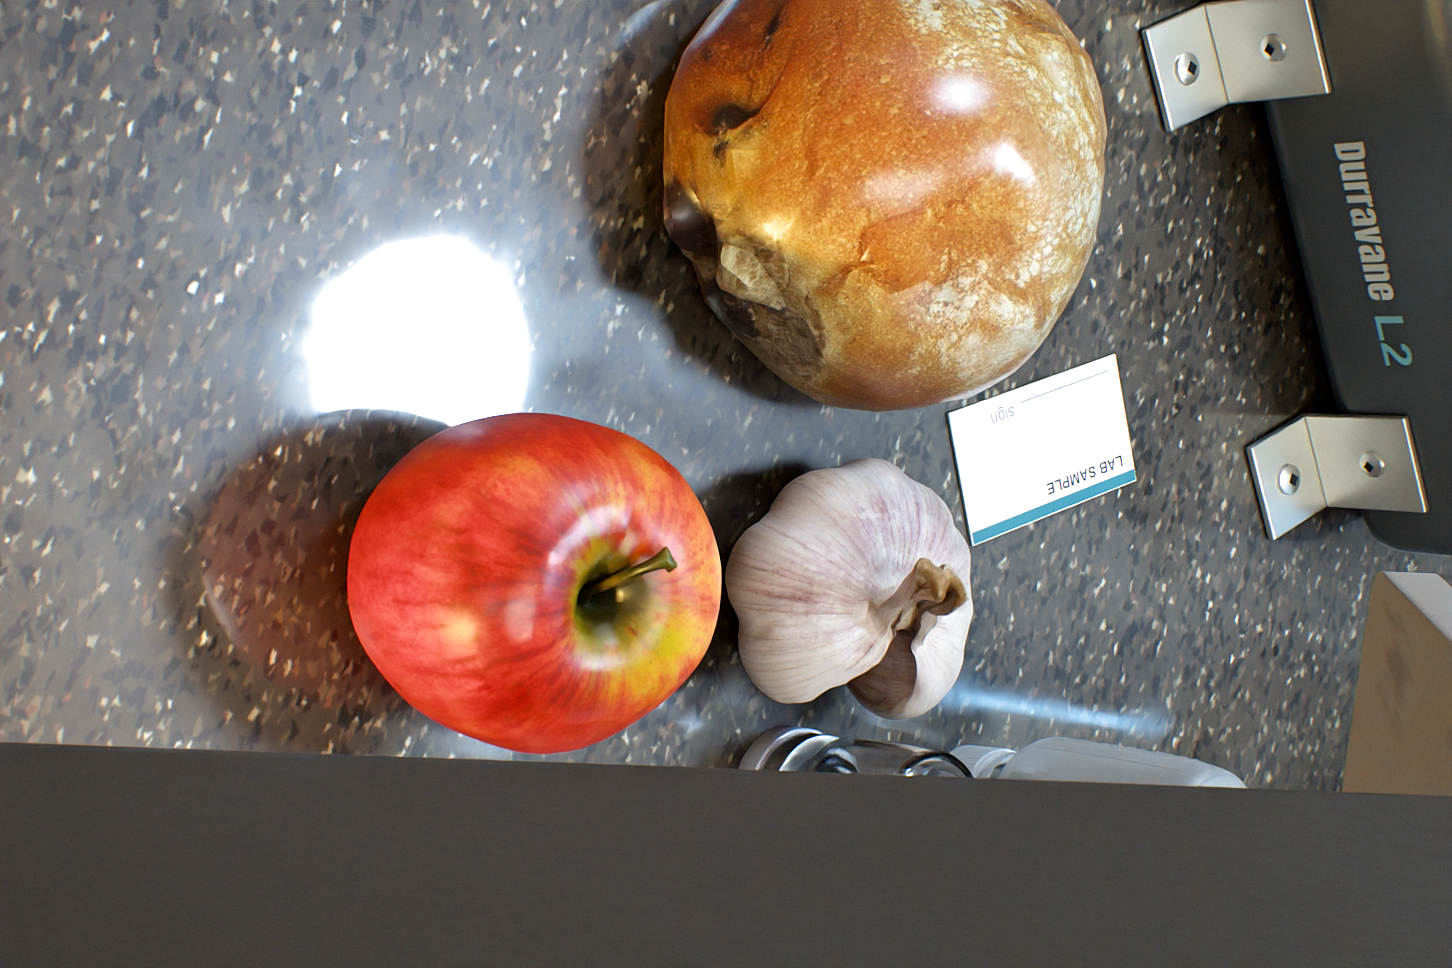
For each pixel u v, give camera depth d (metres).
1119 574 0.622
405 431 0.499
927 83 0.504
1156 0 0.622
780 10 0.512
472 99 0.505
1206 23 0.629
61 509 0.457
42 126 0.452
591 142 0.523
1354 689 0.678
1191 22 0.626
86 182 0.457
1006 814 0.072
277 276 0.481
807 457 0.561
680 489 0.472
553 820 0.070
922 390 0.533
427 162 0.499
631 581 0.463
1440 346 0.618
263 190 0.478
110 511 0.462
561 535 0.452
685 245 0.524
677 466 0.539
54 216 0.454
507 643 0.450
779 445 0.556
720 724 0.549
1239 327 0.645
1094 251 0.612
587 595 0.465
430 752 0.505
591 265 0.524
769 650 0.527
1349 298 0.633
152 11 0.463
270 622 0.483
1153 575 0.630
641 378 0.533
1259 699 0.655
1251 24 0.619
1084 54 0.539
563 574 0.453
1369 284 0.627
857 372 0.526
